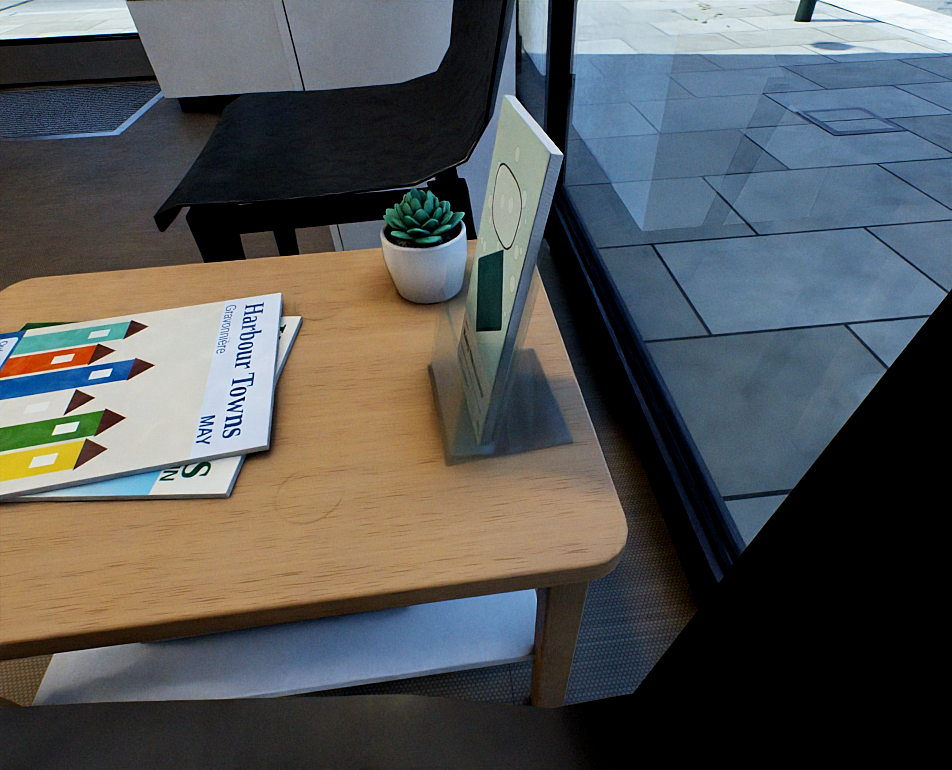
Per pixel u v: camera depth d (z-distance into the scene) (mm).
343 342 495
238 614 317
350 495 372
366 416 426
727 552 693
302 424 422
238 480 384
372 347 489
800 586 119
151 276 589
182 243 1509
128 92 2629
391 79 1020
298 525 356
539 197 269
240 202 621
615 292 1126
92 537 353
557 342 487
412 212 487
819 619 115
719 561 684
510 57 1017
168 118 2327
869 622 105
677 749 165
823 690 116
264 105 896
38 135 2204
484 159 1143
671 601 734
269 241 1503
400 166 709
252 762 226
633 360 957
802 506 116
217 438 398
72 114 2390
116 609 318
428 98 892
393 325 512
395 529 351
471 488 373
